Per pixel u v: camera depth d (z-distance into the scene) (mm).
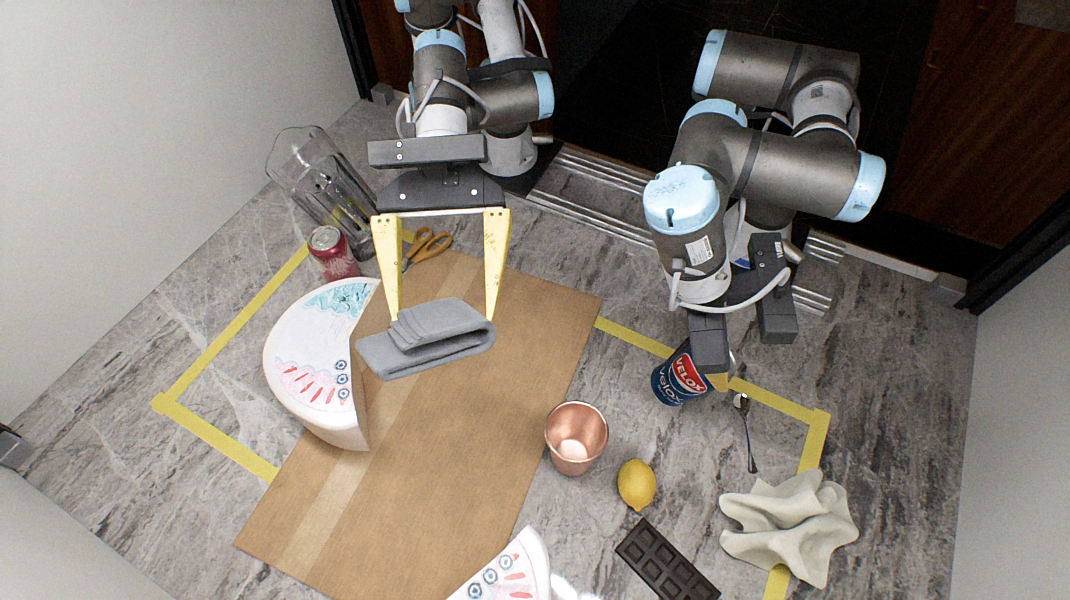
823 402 867
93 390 927
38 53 741
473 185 625
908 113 2607
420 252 1047
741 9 3155
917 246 2170
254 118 1091
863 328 937
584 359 924
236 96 1035
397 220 636
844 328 939
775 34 3006
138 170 924
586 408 769
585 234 1076
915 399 864
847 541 735
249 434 873
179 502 818
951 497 781
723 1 3209
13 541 570
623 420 863
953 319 941
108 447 870
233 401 906
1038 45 1548
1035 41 1545
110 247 933
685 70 2857
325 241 934
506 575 649
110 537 794
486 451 839
